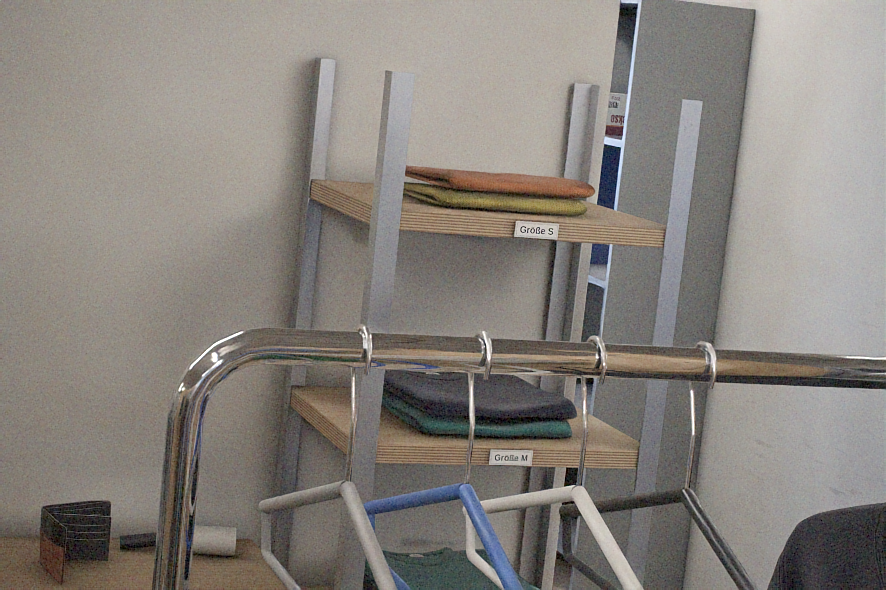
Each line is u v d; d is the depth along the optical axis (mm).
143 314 3112
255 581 2988
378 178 2766
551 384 3356
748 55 4846
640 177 4805
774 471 4627
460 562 3239
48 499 3112
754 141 4806
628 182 4797
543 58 3265
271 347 1233
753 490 4719
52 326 3067
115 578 2928
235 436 3198
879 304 4231
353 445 1275
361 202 2853
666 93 4790
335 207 2981
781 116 4684
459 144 3241
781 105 4687
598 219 2961
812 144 4538
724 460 4867
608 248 5234
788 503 4557
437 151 3230
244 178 3129
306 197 3129
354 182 3166
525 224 2834
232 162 3118
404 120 2749
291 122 3139
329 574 3296
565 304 3339
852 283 4340
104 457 3131
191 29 3060
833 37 4474
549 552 3427
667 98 4793
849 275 4354
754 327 4757
